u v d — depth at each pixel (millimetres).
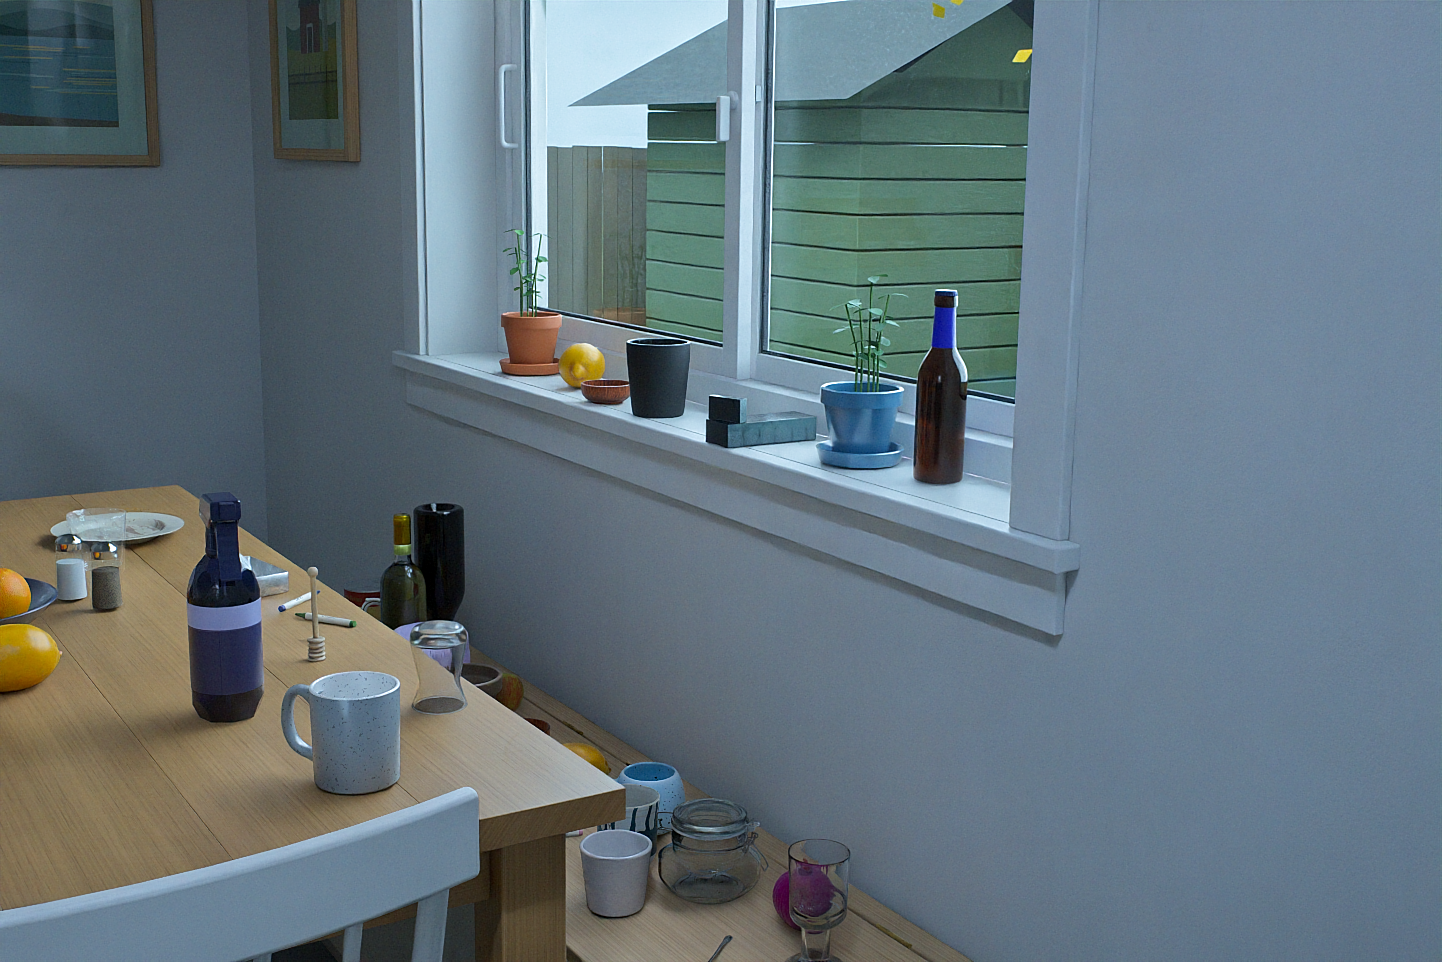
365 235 3292
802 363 2375
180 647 1943
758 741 2220
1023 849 1784
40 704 1739
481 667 2545
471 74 3020
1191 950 1590
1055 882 1745
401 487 3253
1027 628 1746
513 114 3017
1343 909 1434
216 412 3929
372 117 3201
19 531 2504
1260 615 1481
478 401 2864
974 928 1867
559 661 2719
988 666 1805
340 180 3384
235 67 3813
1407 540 1346
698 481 2262
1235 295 1472
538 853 1548
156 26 3705
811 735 2111
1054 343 1649
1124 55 1556
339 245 3425
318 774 1515
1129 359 1587
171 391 3864
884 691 1970
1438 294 1302
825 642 2065
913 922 1964
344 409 3492
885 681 1966
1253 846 1513
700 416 2419
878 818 2004
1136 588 1607
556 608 2710
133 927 1053
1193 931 1585
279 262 3773
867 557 1950
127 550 2398
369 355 3335
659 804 2134
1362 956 1421
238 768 1571
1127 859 1652
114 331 3771
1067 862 1727
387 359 3253
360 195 3295
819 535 2030
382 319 3255
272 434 3940
